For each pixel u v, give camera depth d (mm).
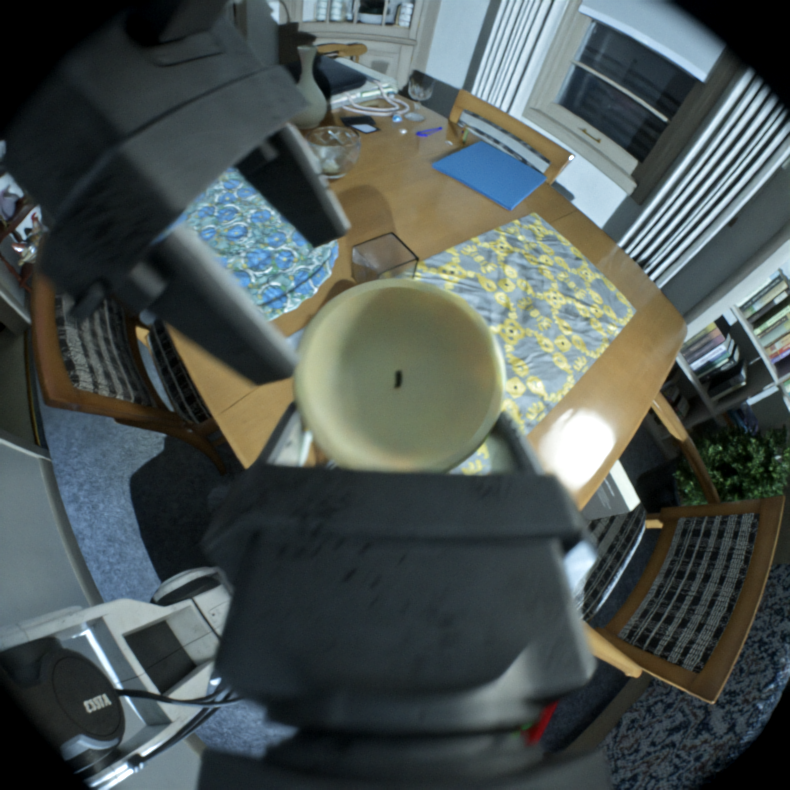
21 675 97
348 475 95
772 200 596
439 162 774
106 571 909
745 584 419
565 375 588
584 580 730
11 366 1076
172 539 1017
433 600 67
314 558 74
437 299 164
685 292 1204
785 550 684
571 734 899
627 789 415
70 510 951
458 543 80
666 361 660
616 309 683
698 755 346
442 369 178
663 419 688
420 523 82
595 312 664
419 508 86
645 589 656
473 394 166
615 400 590
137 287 65
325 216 139
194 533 1042
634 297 717
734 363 931
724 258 939
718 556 525
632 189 1131
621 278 734
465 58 1251
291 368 108
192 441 803
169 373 773
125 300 69
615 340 646
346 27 1189
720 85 465
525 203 775
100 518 976
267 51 1290
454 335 172
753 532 478
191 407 755
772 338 731
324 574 71
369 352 177
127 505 1022
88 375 438
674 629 479
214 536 83
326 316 156
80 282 53
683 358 1146
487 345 159
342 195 680
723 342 948
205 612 406
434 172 764
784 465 638
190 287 74
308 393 149
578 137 1180
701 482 659
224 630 56
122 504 1018
